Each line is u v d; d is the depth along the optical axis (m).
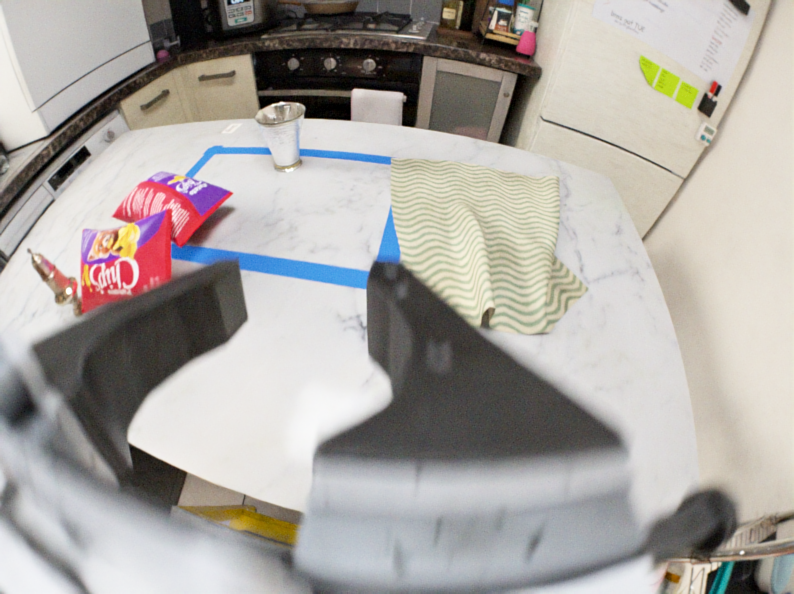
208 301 0.089
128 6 0.512
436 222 0.426
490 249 0.403
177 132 0.591
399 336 0.068
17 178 0.382
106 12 0.447
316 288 0.356
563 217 0.461
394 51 0.798
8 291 0.318
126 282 0.282
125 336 0.064
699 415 0.600
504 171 0.518
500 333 0.336
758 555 0.116
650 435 0.266
